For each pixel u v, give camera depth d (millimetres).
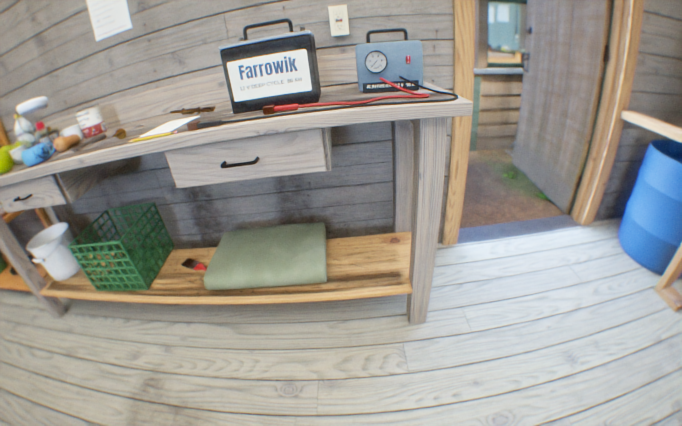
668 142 1061
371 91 835
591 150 1323
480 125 2543
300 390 925
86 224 1522
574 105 1383
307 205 1429
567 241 1377
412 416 795
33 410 773
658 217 962
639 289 981
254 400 899
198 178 777
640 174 1089
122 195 1412
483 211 1754
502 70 2247
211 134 687
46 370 957
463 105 643
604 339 846
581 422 629
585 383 732
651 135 1166
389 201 1412
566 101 1456
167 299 1089
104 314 1292
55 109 1153
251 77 751
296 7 986
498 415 735
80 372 971
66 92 1114
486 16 2047
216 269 1105
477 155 2552
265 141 723
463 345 993
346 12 966
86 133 992
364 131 1237
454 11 962
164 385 949
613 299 988
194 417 839
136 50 1044
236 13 992
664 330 772
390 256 1193
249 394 920
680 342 700
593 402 667
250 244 1219
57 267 1191
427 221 865
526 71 1870
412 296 1037
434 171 781
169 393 919
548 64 1580
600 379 723
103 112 1138
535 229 1509
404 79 775
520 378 824
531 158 1974
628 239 1164
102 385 927
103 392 901
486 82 2337
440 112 654
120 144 729
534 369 838
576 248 1316
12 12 878
